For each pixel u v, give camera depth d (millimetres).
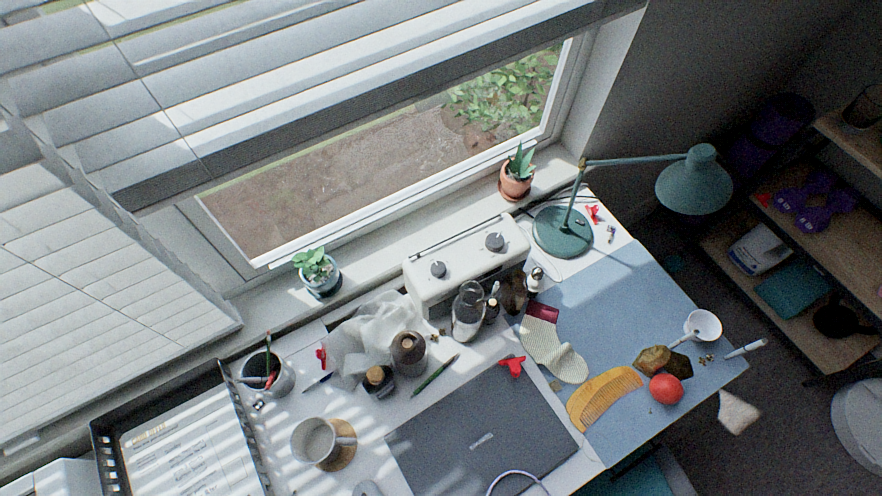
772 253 1667
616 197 1608
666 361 894
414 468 861
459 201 1122
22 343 675
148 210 581
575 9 702
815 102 1524
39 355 712
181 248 791
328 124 625
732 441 1582
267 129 580
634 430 909
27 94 429
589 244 1112
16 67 389
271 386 853
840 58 1408
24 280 583
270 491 834
